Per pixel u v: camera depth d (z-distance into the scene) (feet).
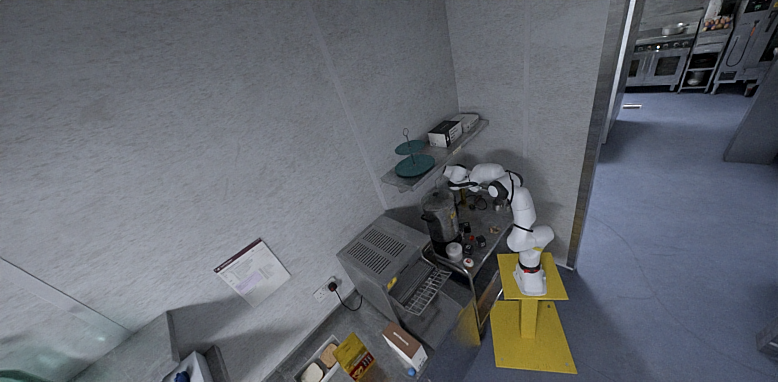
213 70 2.960
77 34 2.244
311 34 3.636
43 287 2.437
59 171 2.348
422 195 6.435
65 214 2.432
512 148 6.319
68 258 2.510
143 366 2.584
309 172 4.110
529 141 5.919
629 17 9.360
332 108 4.133
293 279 4.362
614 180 10.133
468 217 6.772
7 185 2.172
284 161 3.785
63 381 2.685
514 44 4.979
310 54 3.690
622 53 10.029
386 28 4.508
